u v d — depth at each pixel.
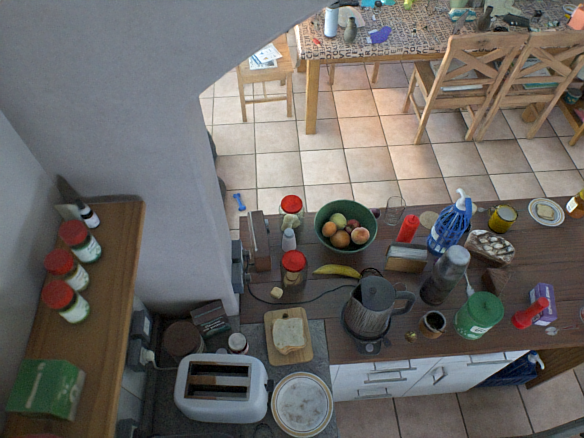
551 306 1.407
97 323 0.739
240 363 1.215
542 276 1.563
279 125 3.348
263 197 2.945
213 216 1.010
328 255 1.629
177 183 0.878
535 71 2.685
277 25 0.602
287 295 1.538
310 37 2.679
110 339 0.722
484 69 2.656
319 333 1.456
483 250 1.538
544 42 2.475
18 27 0.577
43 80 0.650
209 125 3.363
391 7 2.882
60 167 0.815
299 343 1.348
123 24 0.585
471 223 1.701
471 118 3.361
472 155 3.137
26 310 0.731
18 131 0.732
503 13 2.817
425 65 3.035
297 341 1.352
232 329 1.469
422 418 2.133
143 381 1.316
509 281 1.554
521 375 2.186
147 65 0.642
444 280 1.342
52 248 0.831
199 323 1.326
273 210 2.881
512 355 1.573
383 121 3.355
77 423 0.648
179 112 0.725
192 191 0.903
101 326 0.736
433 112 3.408
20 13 0.561
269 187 2.997
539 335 1.438
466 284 1.551
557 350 1.934
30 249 0.755
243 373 1.268
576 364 1.811
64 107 0.696
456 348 1.418
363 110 3.431
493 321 1.304
